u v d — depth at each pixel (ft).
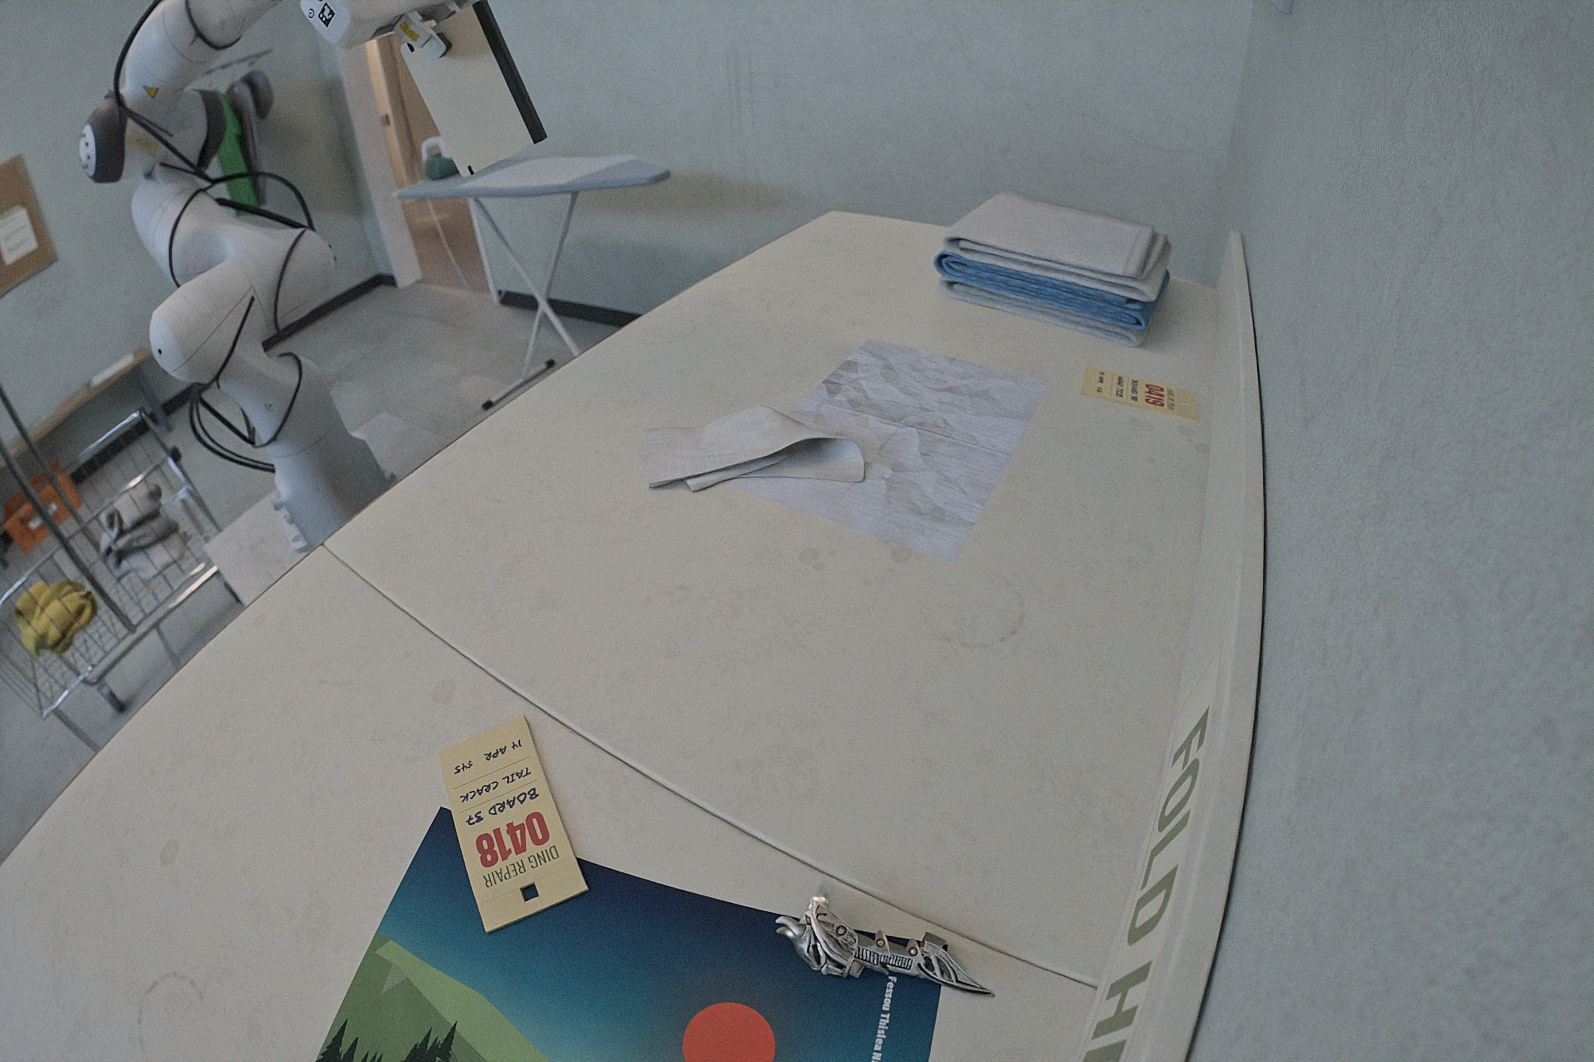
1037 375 2.272
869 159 6.217
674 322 2.653
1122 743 1.216
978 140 5.586
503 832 1.084
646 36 6.325
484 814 1.108
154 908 0.843
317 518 2.421
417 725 1.262
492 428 2.115
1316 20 1.371
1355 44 0.968
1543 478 0.332
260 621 1.467
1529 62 0.330
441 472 1.941
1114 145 5.012
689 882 1.044
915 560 1.614
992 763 1.205
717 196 7.327
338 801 1.109
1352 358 0.883
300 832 1.044
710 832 1.116
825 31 5.518
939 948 0.902
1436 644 0.448
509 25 6.925
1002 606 1.497
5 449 2.264
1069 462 1.893
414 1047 0.775
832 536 1.683
